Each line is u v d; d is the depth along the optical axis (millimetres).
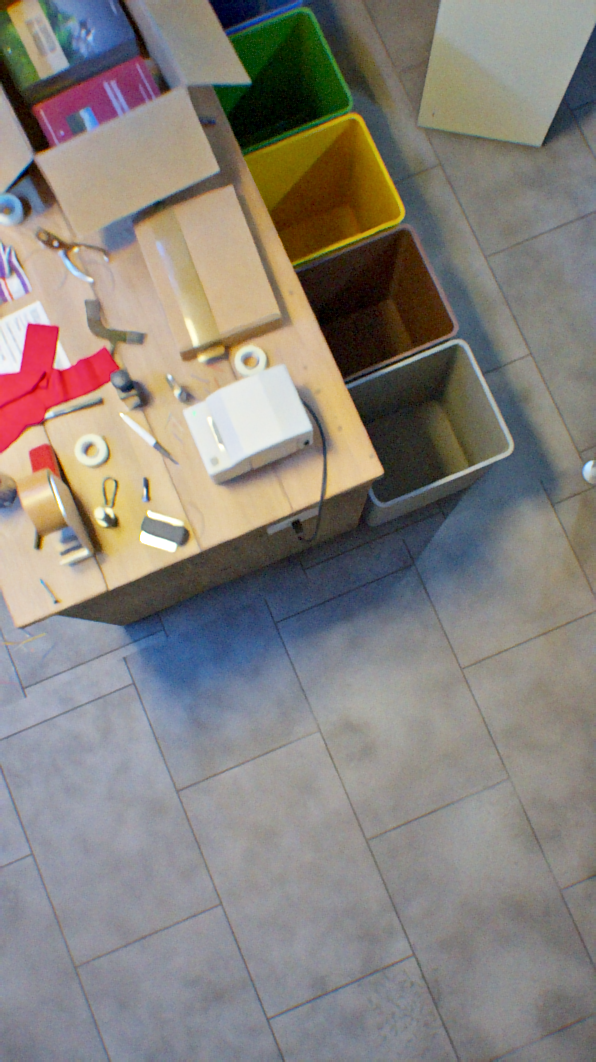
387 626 2466
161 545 1643
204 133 1753
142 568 1642
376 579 2483
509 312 2578
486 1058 2316
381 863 2384
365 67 2685
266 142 2209
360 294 2464
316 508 1845
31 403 1680
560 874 2372
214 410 1571
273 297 1646
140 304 1709
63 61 1693
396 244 2249
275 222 2557
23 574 1645
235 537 1656
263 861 2389
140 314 1706
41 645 2474
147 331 1702
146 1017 2342
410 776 2412
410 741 2424
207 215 1669
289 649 2462
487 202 2622
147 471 1666
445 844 2387
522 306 2579
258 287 1649
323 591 2481
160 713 2445
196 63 1586
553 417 2535
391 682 2446
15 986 2358
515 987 2337
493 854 2382
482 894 2369
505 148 2643
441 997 2337
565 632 2456
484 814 2396
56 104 1687
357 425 1671
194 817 2407
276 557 2416
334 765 2419
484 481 2514
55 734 2442
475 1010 2331
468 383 2217
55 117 1683
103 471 1668
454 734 2425
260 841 2396
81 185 1580
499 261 2598
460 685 2441
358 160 2352
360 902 2371
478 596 2472
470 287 2589
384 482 2516
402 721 2431
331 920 2367
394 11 2707
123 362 1695
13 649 2474
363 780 2413
